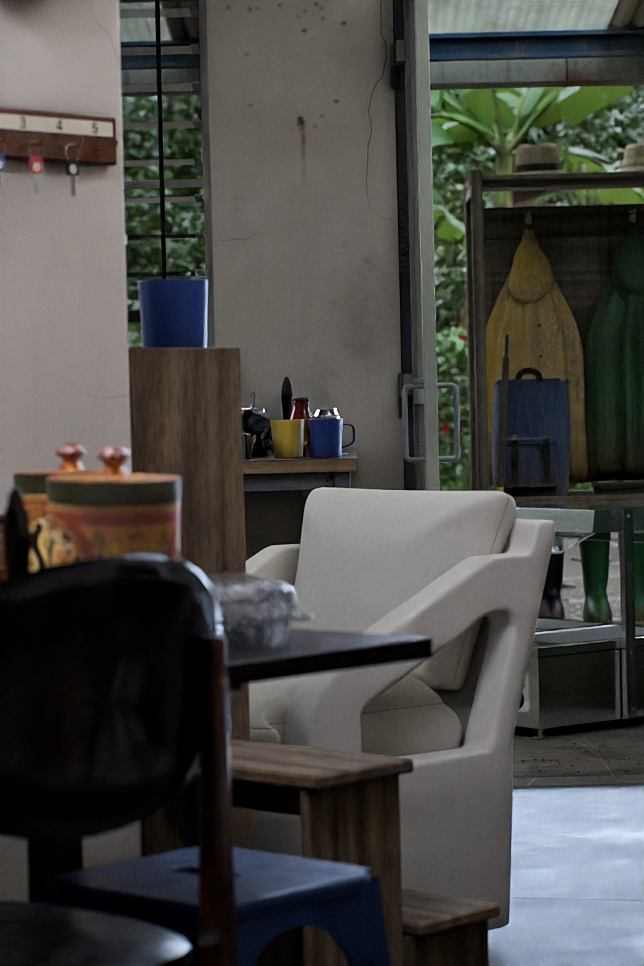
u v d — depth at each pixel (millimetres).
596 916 4738
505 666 4468
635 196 23554
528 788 6301
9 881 3460
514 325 9240
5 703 2274
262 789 3745
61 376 3523
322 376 6315
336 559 4727
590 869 5208
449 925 3622
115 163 3577
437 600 4366
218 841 2483
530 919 4726
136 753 2383
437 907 3689
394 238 6302
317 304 6309
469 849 4410
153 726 2401
